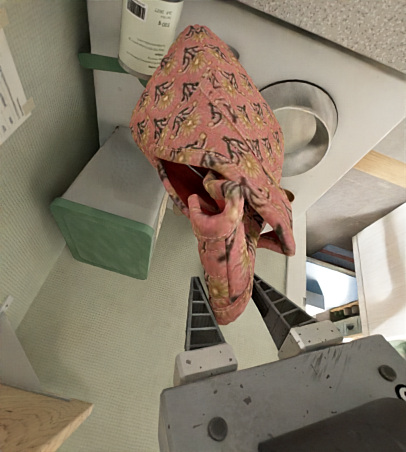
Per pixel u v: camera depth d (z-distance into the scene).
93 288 0.708
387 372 0.097
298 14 0.332
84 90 0.566
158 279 0.768
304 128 0.504
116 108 0.567
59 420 0.303
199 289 0.147
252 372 0.093
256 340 0.751
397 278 1.510
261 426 0.079
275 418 0.082
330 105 0.447
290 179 0.629
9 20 0.323
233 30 0.403
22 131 0.416
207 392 0.086
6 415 0.260
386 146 1.384
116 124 0.604
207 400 0.084
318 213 1.933
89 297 0.694
